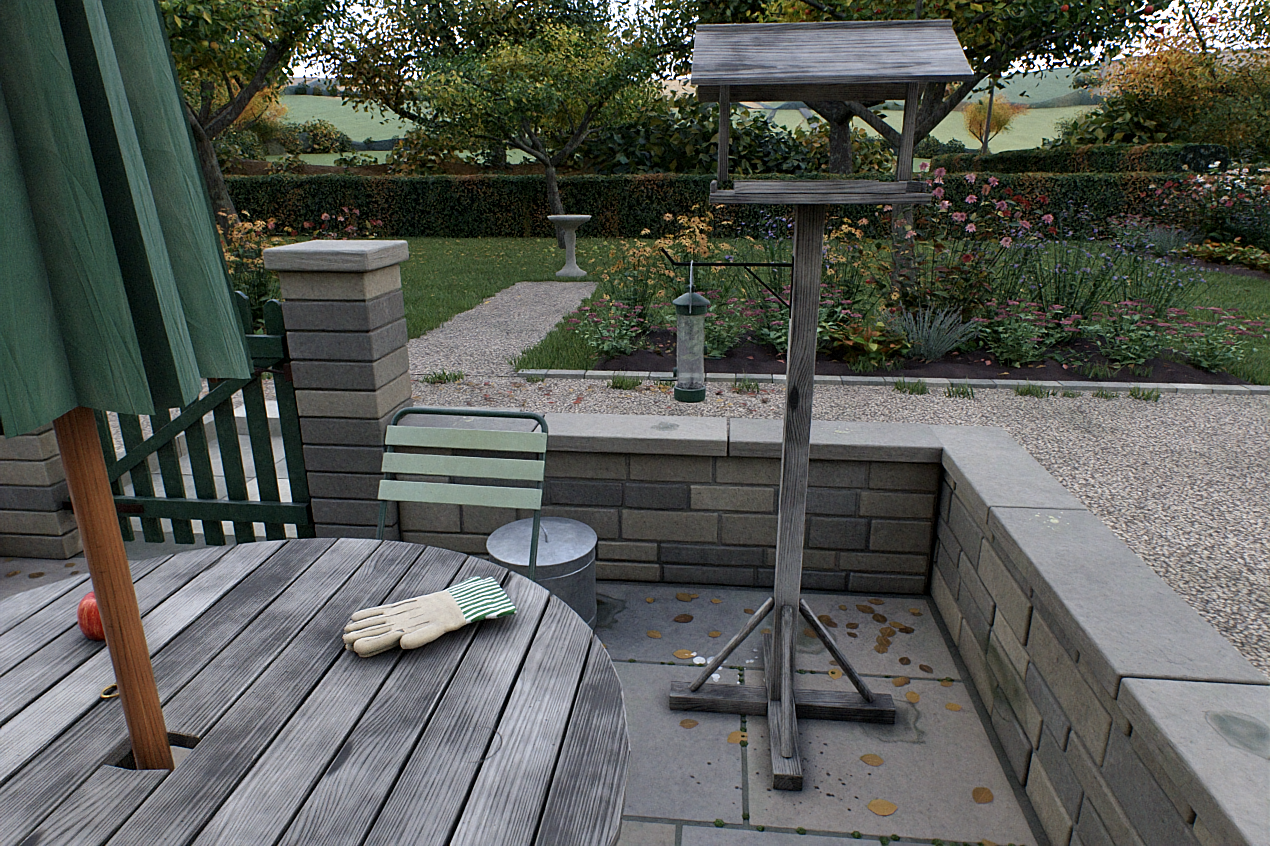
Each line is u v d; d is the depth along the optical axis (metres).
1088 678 1.562
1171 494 3.328
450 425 2.766
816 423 2.774
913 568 2.709
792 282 1.795
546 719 1.043
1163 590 1.670
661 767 1.955
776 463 2.645
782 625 2.016
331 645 1.206
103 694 1.086
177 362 0.766
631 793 1.874
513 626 1.256
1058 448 3.876
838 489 2.656
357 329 2.596
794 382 1.849
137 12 0.741
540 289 9.010
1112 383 4.929
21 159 0.677
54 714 1.056
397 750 0.989
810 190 1.592
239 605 1.319
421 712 1.058
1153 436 4.044
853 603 2.689
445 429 1.993
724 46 1.597
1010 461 2.407
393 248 2.688
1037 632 1.828
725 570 2.783
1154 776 1.322
